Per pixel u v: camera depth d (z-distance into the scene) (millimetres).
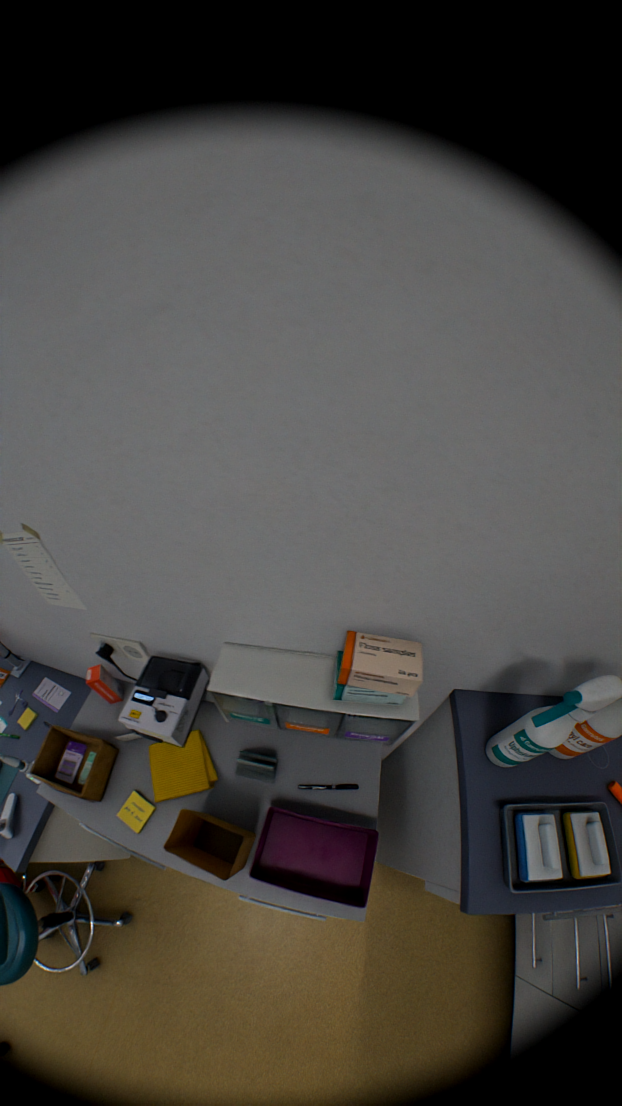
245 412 209
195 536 331
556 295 75
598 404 107
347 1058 404
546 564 218
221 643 502
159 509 312
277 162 65
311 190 76
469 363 131
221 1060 437
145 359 184
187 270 127
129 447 256
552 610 253
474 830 271
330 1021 521
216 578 378
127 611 508
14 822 614
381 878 898
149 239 109
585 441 129
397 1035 433
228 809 547
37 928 528
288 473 244
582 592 220
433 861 333
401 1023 463
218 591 397
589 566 197
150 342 173
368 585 318
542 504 180
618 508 147
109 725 728
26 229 94
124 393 211
